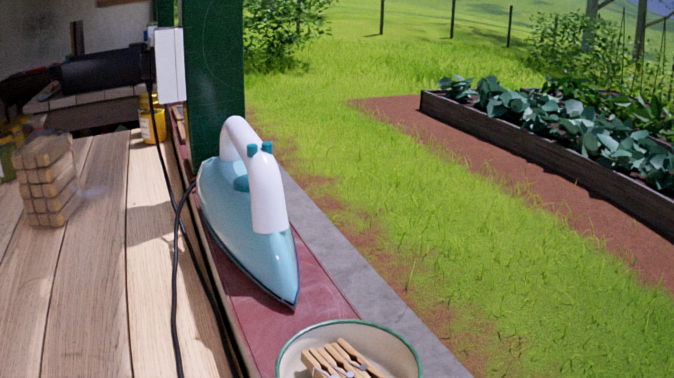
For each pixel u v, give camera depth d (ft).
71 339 1.416
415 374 0.999
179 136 3.063
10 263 1.814
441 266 6.137
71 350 1.362
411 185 9.017
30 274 1.758
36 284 1.695
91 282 1.773
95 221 2.299
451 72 22.584
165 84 2.031
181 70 2.039
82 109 4.345
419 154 10.787
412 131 12.518
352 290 5.864
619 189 8.464
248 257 1.499
